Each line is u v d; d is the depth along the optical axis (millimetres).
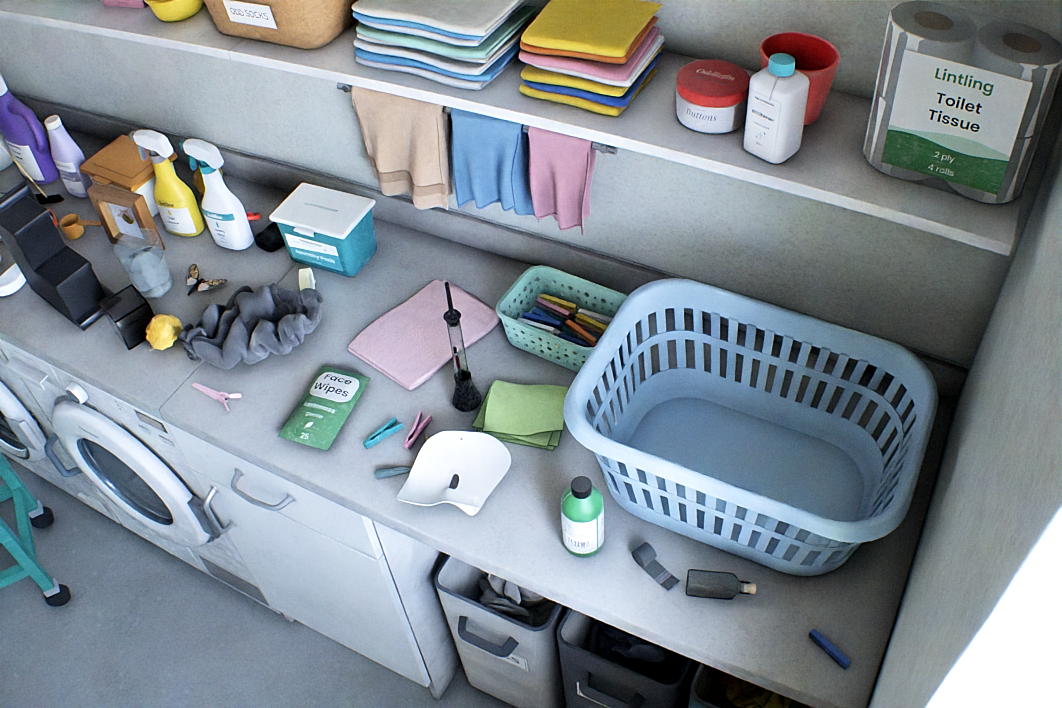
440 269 1864
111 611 2383
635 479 1339
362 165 1912
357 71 1399
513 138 1556
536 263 1847
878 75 1106
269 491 1697
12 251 1797
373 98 1637
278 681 2238
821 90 1188
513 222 1820
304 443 1564
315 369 1699
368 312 1792
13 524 2586
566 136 1508
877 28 1204
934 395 1301
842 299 1563
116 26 1592
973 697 720
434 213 1886
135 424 1848
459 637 1996
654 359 1672
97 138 2300
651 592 1362
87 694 2218
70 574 2465
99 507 2536
